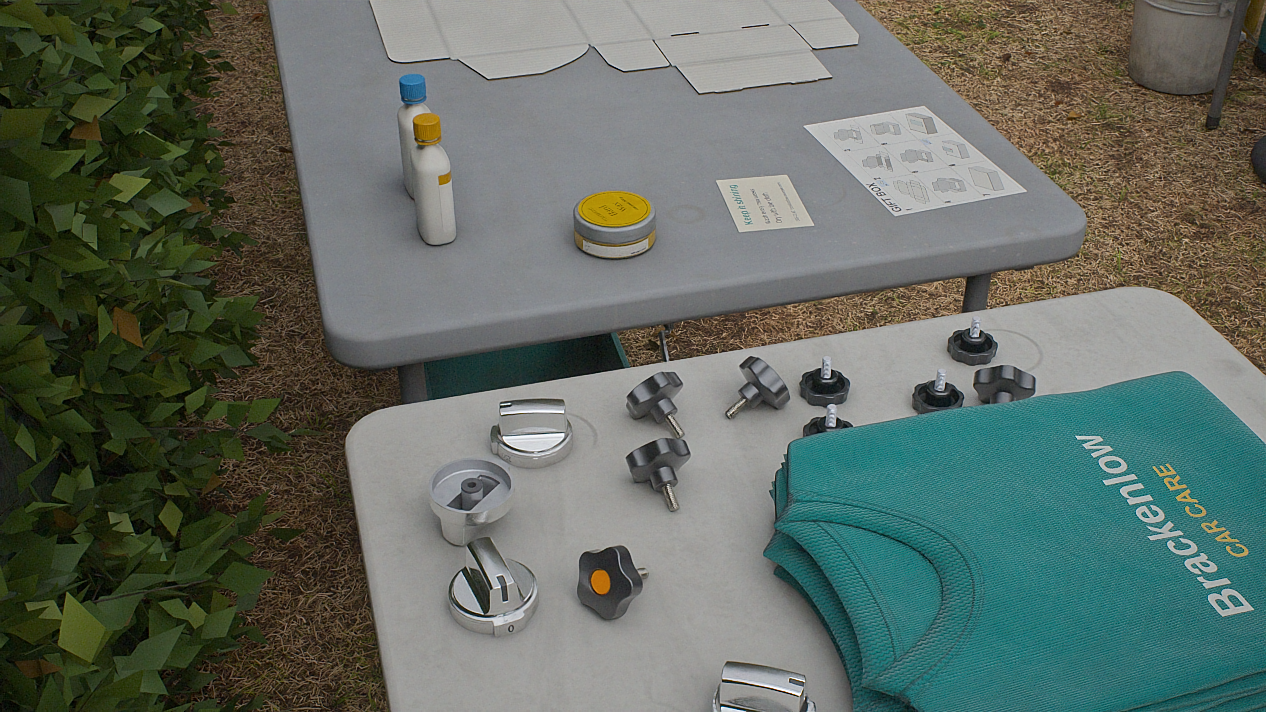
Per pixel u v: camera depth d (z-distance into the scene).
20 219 0.979
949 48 3.565
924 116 1.552
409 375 1.329
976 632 0.849
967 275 1.349
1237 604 0.863
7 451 1.223
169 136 2.424
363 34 1.748
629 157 1.476
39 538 0.883
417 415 1.117
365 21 1.782
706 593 0.955
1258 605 0.863
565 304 1.248
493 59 1.677
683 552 0.988
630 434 1.096
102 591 1.573
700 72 1.644
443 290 1.267
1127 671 0.817
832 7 1.807
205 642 1.338
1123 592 0.873
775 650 0.913
